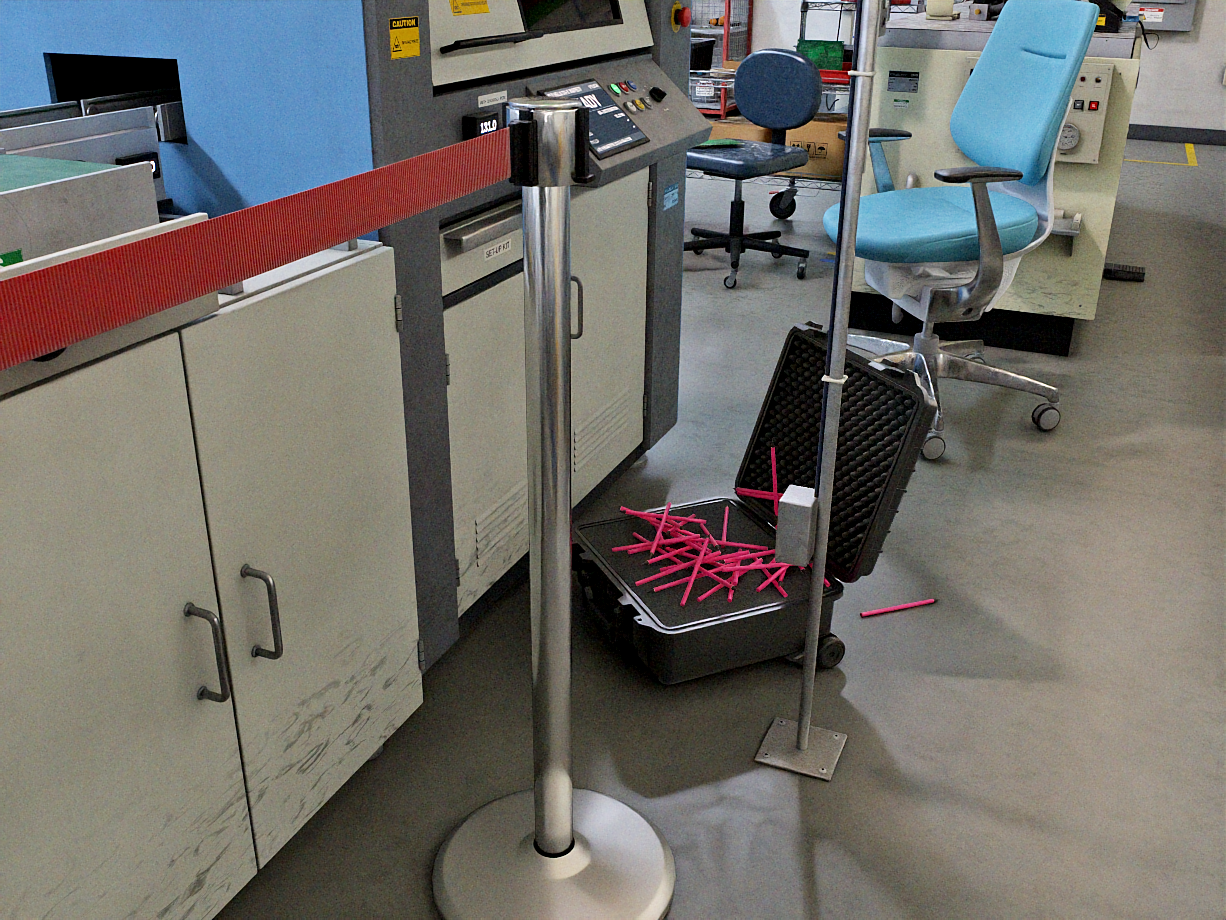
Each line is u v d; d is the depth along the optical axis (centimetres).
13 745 107.3
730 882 156.8
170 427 119.6
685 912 151.8
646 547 210.0
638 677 200.7
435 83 161.5
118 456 113.6
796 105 435.9
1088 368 352.0
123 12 158.4
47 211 109.0
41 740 110.4
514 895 149.7
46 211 108.9
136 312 72.0
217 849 138.6
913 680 200.7
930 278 297.3
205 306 121.5
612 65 216.3
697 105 842.0
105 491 112.8
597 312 229.5
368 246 150.6
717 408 317.8
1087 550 244.9
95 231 114.7
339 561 152.6
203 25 154.0
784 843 163.8
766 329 383.8
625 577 203.2
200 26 154.3
